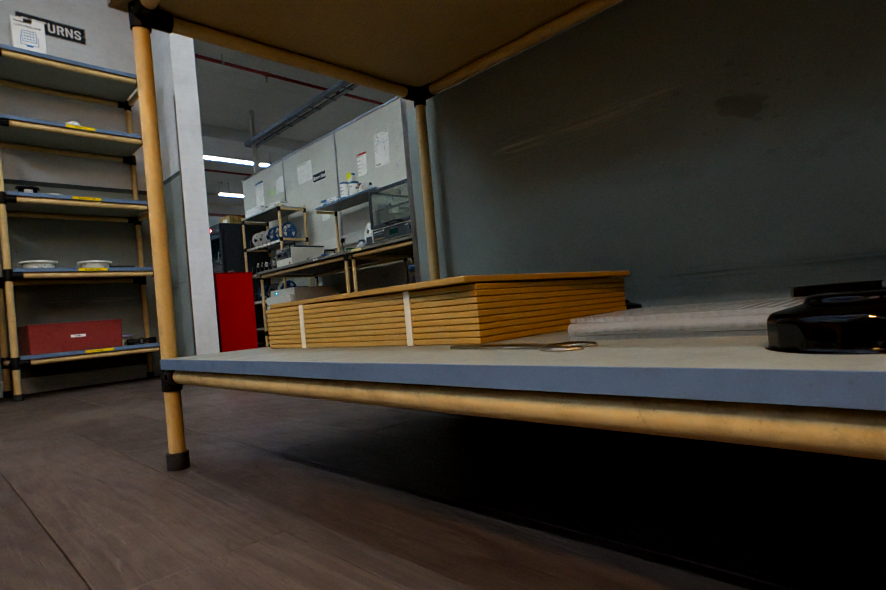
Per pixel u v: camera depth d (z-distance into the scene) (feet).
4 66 8.680
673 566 1.571
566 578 1.556
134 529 2.262
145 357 10.411
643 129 3.528
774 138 3.003
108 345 8.930
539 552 1.732
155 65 9.974
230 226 19.983
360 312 2.602
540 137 4.098
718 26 3.173
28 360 8.112
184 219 9.388
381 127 15.839
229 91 19.984
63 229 9.624
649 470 2.429
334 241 17.737
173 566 1.870
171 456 3.148
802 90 2.900
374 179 16.214
